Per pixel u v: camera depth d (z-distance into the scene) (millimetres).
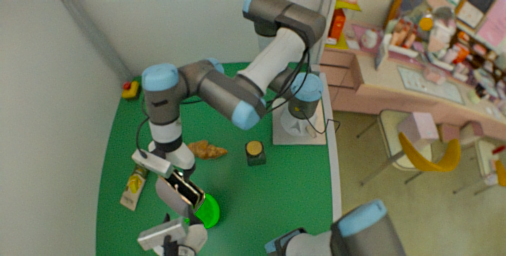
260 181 686
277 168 696
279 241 420
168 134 363
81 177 580
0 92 174
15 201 265
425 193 1545
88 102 588
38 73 309
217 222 652
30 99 302
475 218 1444
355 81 1107
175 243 328
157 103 306
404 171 1604
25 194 308
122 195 677
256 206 664
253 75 327
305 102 544
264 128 736
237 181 687
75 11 349
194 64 345
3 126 211
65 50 398
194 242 354
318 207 660
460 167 1603
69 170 515
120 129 753
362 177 1597
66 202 493
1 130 205
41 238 352
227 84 326
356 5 820
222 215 658
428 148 1186
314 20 308
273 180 686
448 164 923
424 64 1004
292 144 711
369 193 1561
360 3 969
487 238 1364
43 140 384
